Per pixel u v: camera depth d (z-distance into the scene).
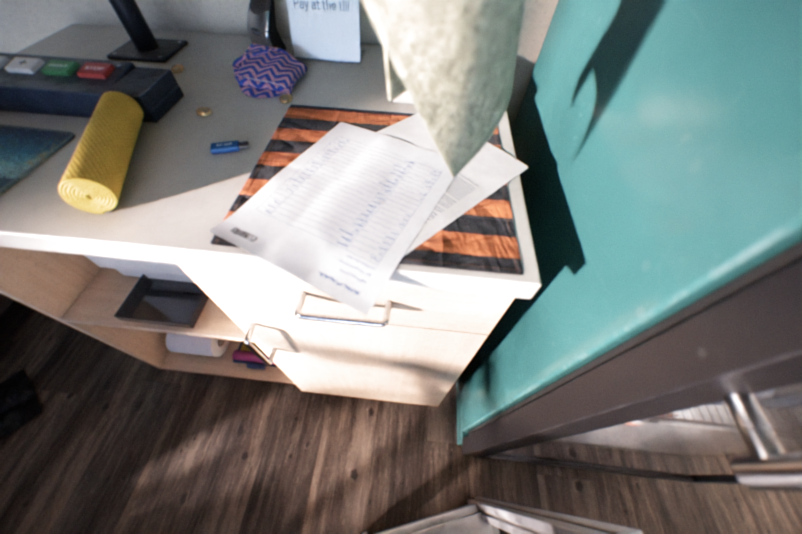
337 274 0.326
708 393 0.236
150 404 1.079
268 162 0.428
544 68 0.567
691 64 0.252
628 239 0.305
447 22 0.197
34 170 0.409
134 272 0.759
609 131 0.353
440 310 0.446
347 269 0.329
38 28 0.720
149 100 0.460
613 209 0.333
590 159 0.387
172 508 0.918
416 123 0.492
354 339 0.578
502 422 0.607
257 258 0.337
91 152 0.353
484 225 0.369
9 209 0.368
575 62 0.450
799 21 0.181
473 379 0.869
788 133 0.181
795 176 0.176
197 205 0.379
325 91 0.548
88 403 1.077
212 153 0.434
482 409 0.753
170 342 0.991
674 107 0.265
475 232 0.362
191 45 0.646
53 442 1.008
